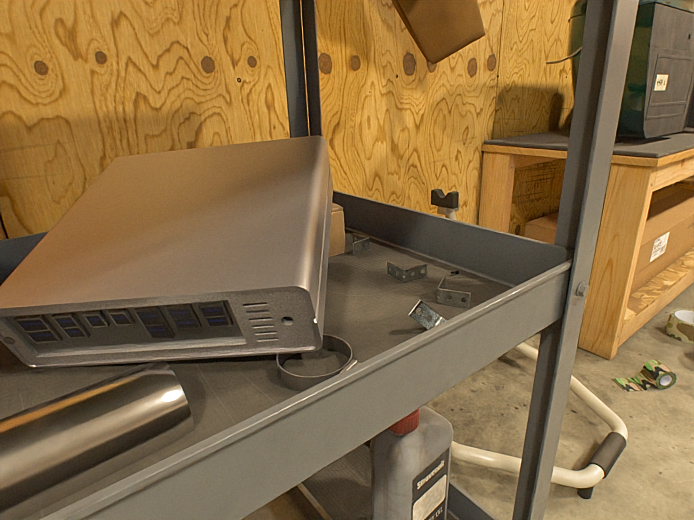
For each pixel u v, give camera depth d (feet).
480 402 3.280
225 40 2.465
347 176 3.279
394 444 1.500
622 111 3.421
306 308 0.892
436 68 3.550
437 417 1.641
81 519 0.492
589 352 3.848
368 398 0.761
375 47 3.120
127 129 2.279
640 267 4.050
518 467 2.478
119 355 1.001
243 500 0.641
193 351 0.989
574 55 3.501
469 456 2.564
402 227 1.745
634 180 3.221
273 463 0.659
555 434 1.373
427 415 1.629
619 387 3.379
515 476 2.632
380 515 1.654
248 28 2.526
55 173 2.132
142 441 0.753
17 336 0.958
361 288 1.406
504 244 1.377
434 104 3.647
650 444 2.822
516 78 4.258
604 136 1.018
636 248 3.360
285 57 1.966
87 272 0.951
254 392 0.924
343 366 0.935
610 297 3.582
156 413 0.773
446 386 0.914
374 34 3.084
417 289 1.385
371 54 3.114
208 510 0.605
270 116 2.762
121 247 1.011
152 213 1.116
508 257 1.377
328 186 1.345
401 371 0.800
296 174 1.190
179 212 1.104
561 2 4.391
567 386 1.320
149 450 0.764
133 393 0.777
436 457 1.609
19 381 0.983
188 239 1.006
